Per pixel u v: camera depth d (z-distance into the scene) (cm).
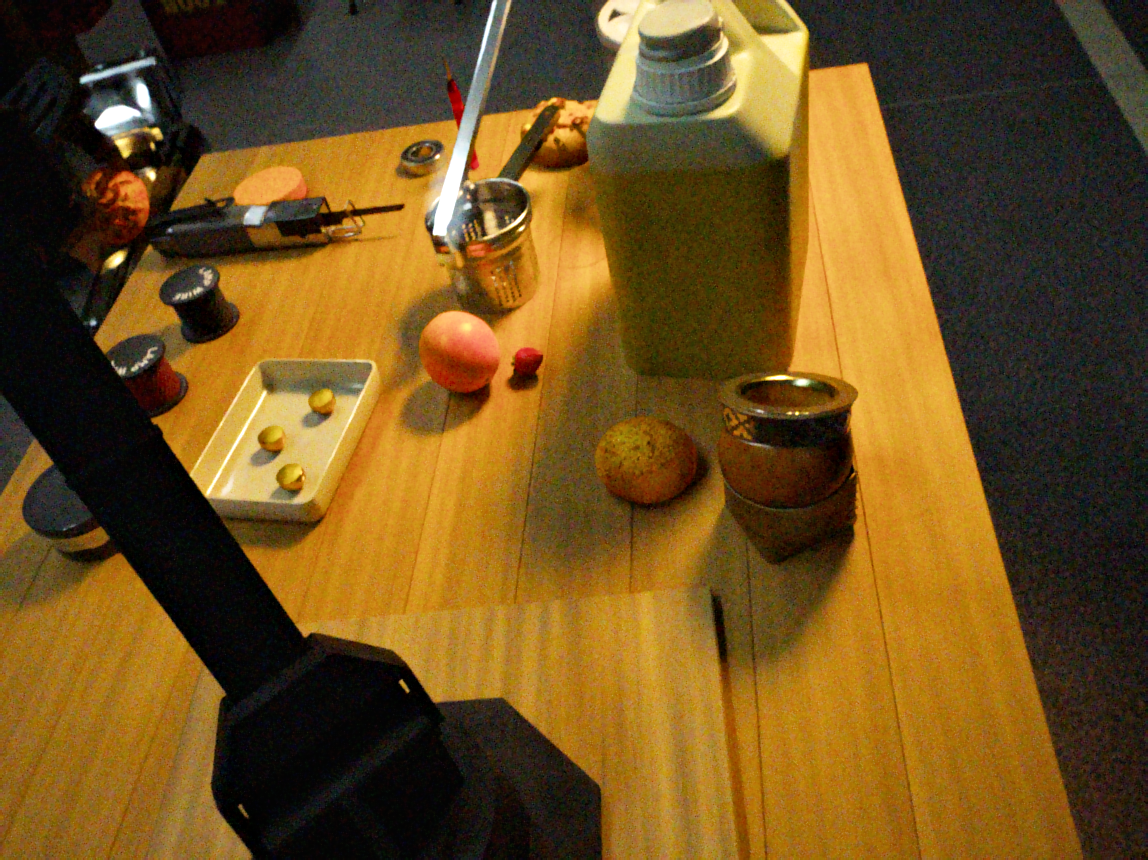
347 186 111.2
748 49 67.7
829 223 89.9
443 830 48.4
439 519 74.7
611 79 69.0
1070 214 215.0
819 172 95.5
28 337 39.0
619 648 62.9
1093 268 202.4
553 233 97.2
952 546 64.5
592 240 95.2
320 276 100.0
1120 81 245.1
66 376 39.6
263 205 104.4
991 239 214.5
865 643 61.0
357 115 312.4
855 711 58.2
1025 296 200.7
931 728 56.6
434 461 79.0
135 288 105.2
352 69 336.3
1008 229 215.6
